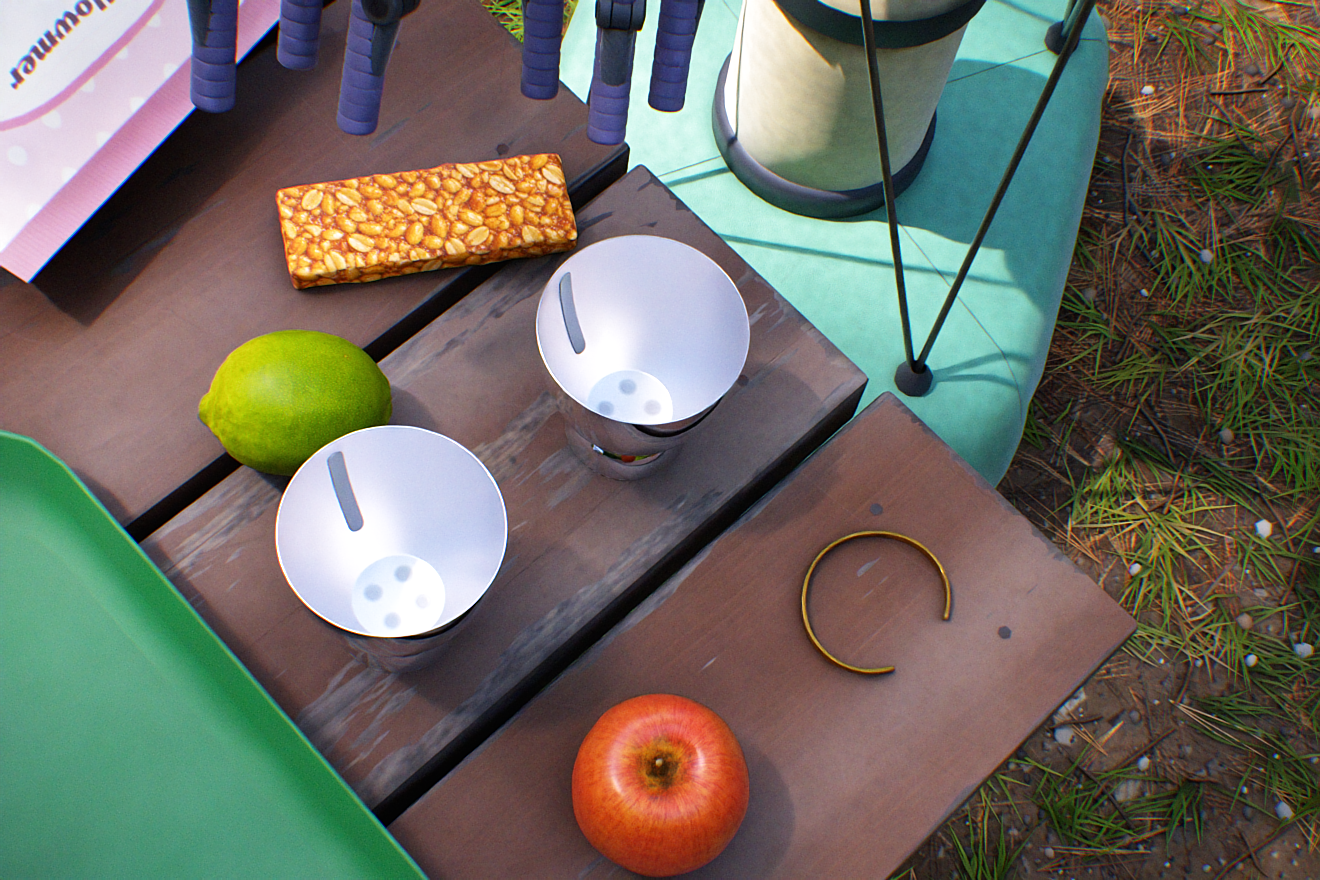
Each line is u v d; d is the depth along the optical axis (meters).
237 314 0.801
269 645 0.745
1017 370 1.485
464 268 0.821
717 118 1.512
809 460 0.800
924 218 1.522
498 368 0.803
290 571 0.694
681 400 0.783
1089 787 1.536
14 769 0.715
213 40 0.639
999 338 1.484
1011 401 1.482
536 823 0.726
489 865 0.718
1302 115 1.822
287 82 0.850
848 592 0.777
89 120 0.786
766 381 0.812
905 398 1.455
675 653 0.759
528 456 0.788
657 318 0.776
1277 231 1.767
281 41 0.687
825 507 0.791
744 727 0.749
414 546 0.747
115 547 0.738
